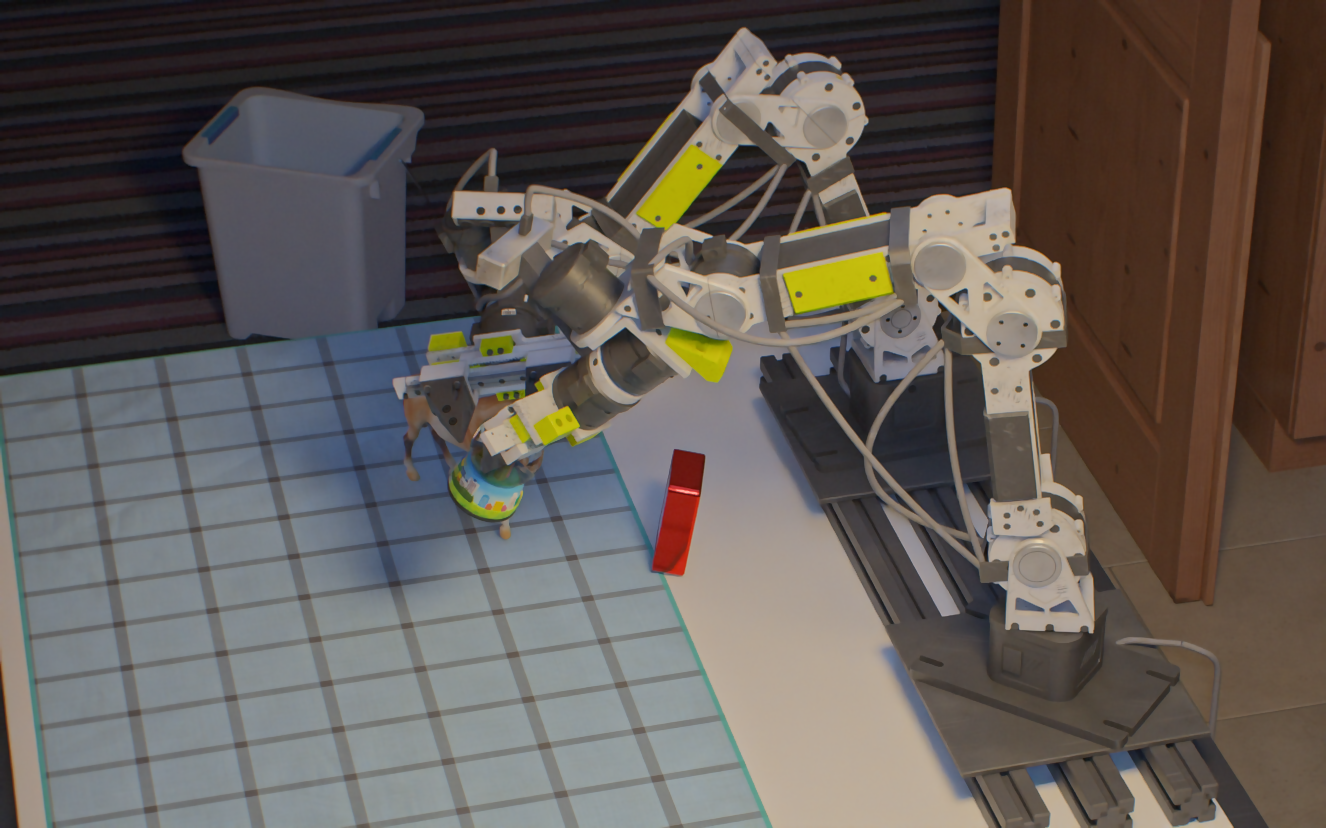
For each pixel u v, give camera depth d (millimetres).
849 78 2787
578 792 2632
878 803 2626
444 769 2657
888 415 2988
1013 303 2443
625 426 3130
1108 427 4641
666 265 2445
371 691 2749
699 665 2788
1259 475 4768
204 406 3151
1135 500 4568
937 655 2710
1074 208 4662
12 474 3039
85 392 3171
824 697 2751
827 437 3010
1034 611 2635
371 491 3022
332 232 4895
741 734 2705
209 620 2837
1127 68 4345
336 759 2666
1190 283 4209
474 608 2858
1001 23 4867
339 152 5082
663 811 2612
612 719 2719
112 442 3091
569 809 2613
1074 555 2588
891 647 2816
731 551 2944
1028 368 2485
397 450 3085
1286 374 4647
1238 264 4135
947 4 6233
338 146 5077
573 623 2840
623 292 2490
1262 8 4532
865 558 2870
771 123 2802
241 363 3224
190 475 3042
